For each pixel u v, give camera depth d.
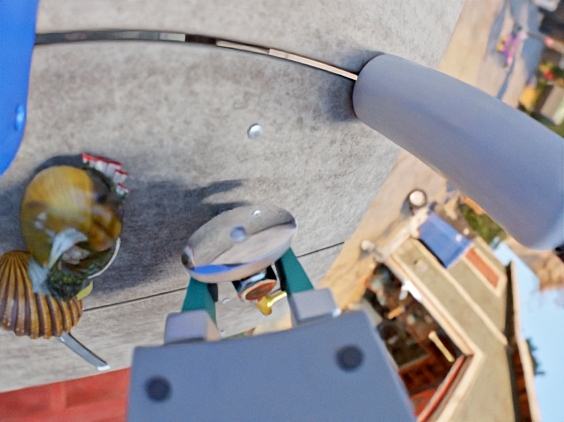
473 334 2.393
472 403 1.601
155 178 0.086
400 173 2.012
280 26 0.068
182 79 0.066
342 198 0.170
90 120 0.058
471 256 3.943
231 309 0.206
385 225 2.752
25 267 0.053
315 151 0.122
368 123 0.106
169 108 0.071
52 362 0.122
